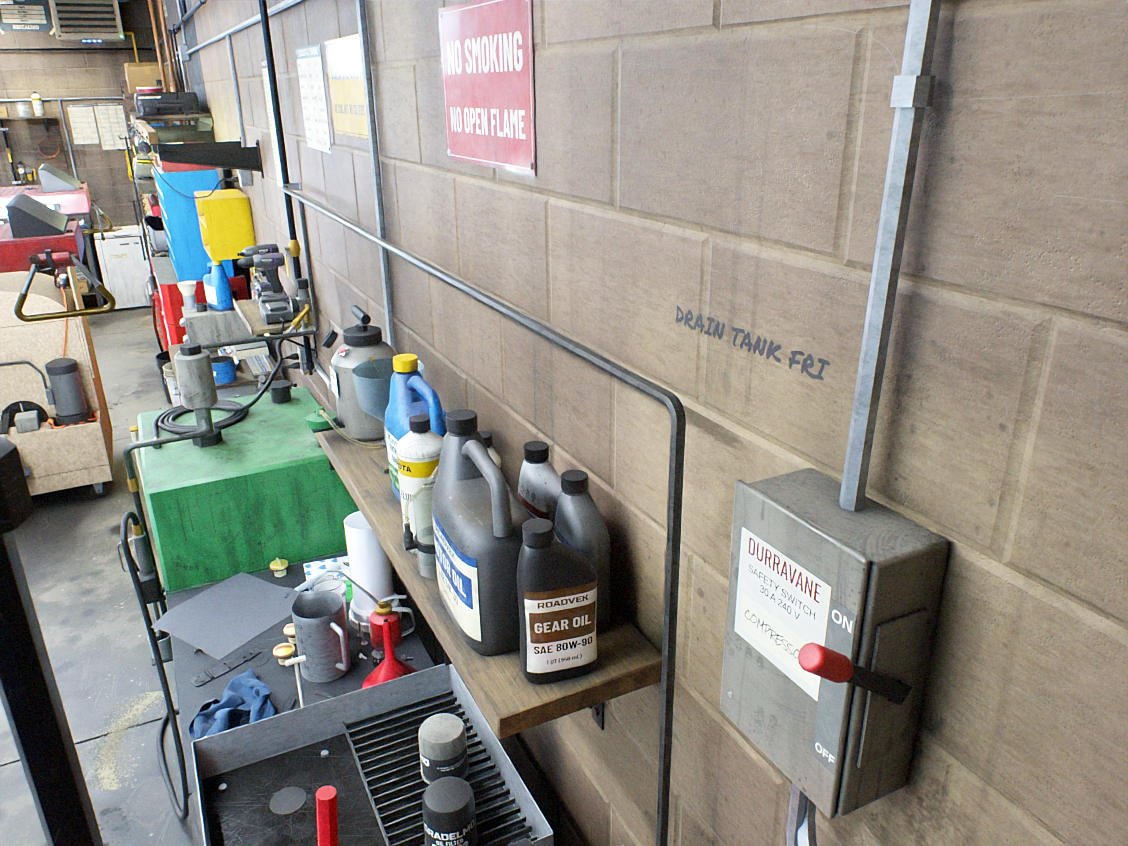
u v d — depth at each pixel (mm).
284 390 3037
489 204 1488
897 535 716
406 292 2067
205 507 2494
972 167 630
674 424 932
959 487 692
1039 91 574
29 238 3079
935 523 723
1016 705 680
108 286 9248
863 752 746
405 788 1629
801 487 803
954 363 675
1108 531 586
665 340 1052
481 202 1520
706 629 1087
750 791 1062
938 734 761
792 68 776
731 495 985
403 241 2011
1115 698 603
